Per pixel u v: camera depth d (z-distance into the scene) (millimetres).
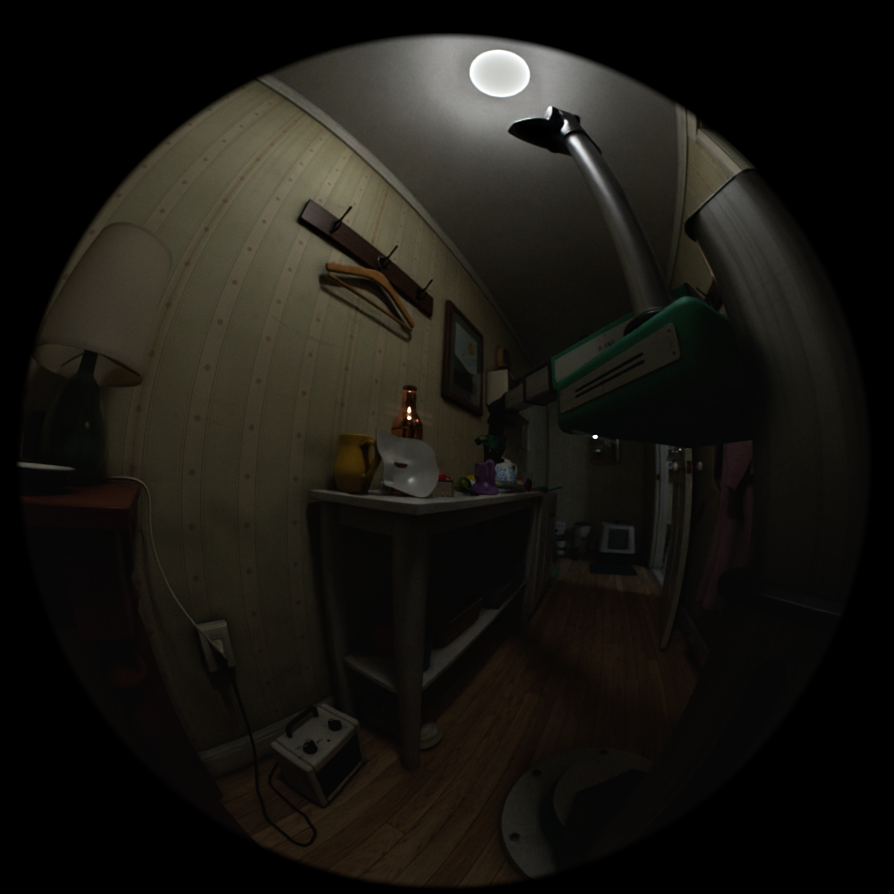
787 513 113
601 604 1572
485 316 1703
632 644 1029
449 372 1233
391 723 615
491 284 1647
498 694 822
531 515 1373
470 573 1327
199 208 292
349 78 288
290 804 251
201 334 395
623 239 228
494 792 376
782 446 122
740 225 105
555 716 662
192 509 402
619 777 270
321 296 655
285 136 378
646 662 852
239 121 234
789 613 79
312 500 669
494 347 1828
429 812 313
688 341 154
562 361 601
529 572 1350
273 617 536
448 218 1091
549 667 972
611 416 283
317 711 464
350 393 778
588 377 310
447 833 248
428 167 770
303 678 572
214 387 439
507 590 1068
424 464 655
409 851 189
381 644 647
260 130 303
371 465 621
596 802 222
